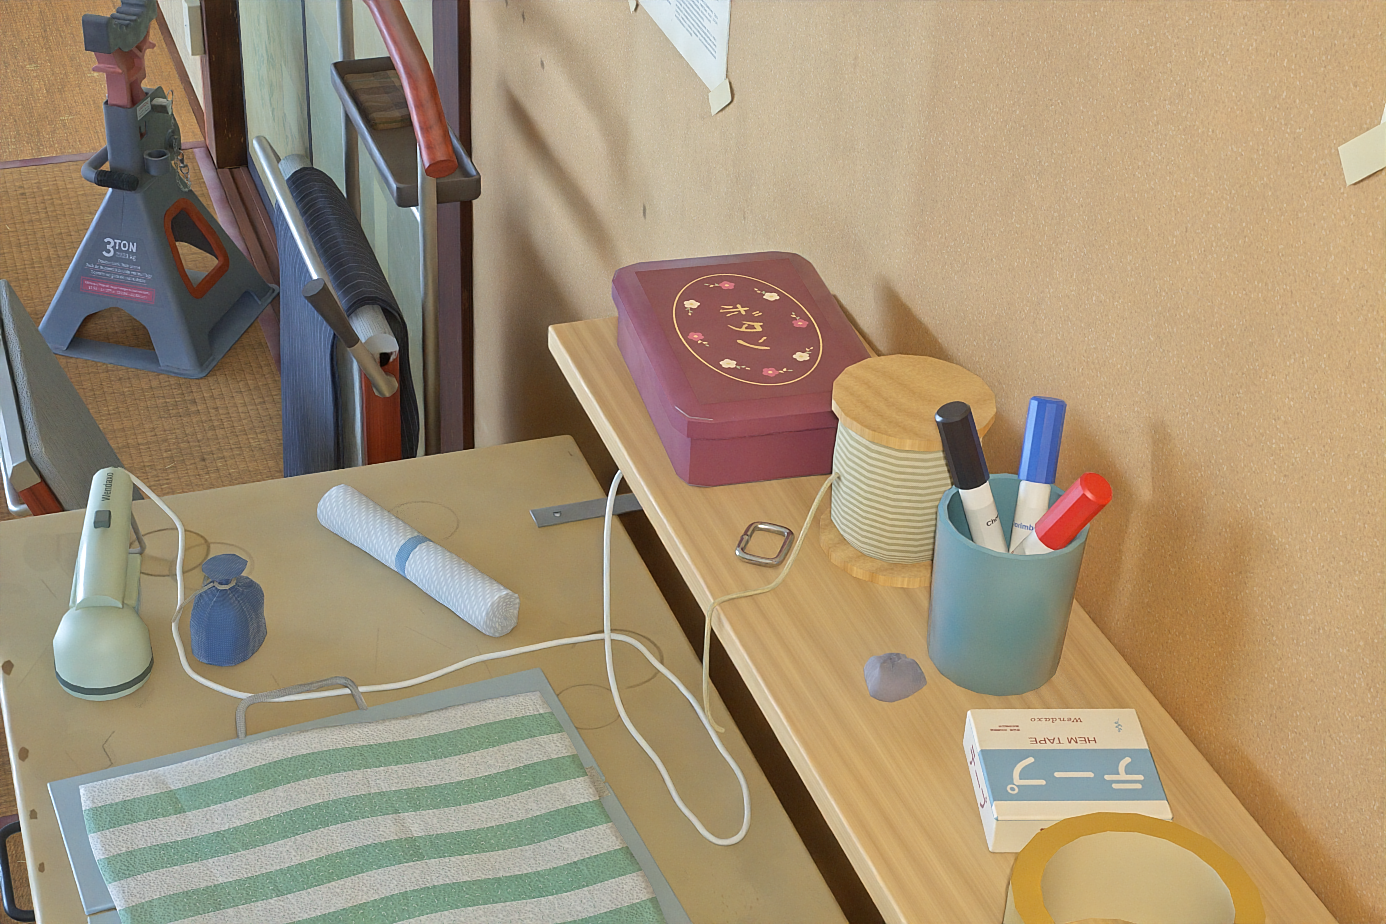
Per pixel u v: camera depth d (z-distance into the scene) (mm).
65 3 4718
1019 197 1154
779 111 1452
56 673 1617
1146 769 1010
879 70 1294
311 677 1650
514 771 1561
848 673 1093
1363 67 866
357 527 1764
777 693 1077
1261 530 985
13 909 1583
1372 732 929
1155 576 1080
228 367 3535
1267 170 938
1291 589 970
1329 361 917
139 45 3414
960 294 1237
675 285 1307
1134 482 1085
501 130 2139
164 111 3453
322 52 3035
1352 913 963
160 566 1755
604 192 1850
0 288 2106
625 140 1774
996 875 980
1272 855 999
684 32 1597
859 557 1163
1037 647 1068
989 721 1032
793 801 1634
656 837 1526
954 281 1242
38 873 1469
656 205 1724
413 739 1583
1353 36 869
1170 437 1047
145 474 3274
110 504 1677
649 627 1719
